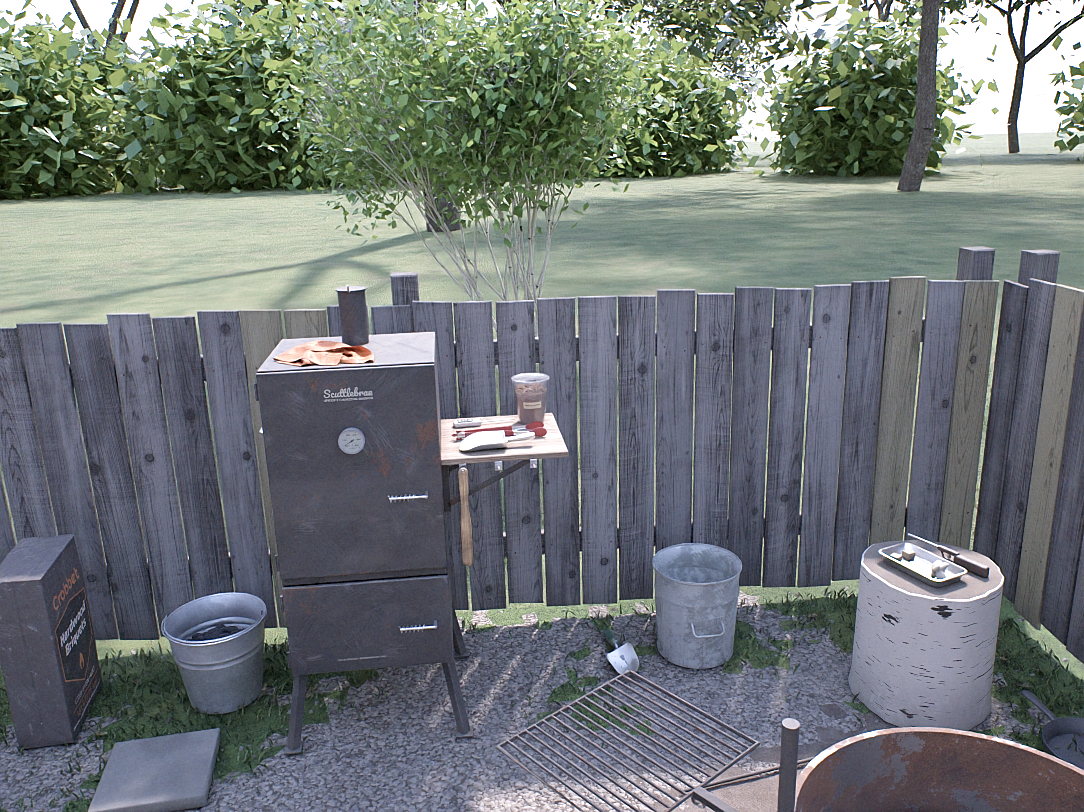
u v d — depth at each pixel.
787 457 3.312
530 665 3.091
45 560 2.705
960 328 3.250
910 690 2.668
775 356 3.198
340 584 2.568
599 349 3.120
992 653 2.690
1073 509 2.909
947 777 2.310
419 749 2.680
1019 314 3.126
